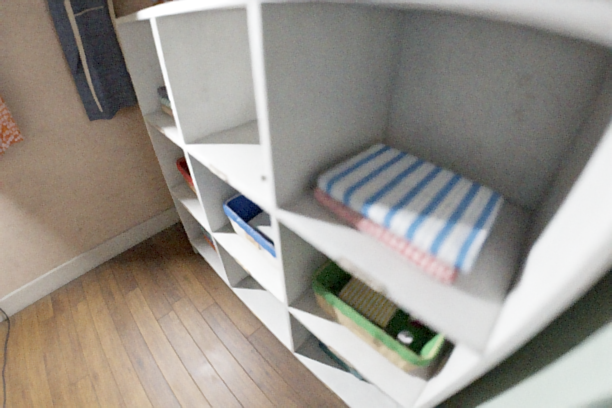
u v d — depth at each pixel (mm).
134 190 1220
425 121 534
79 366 820
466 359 326
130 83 952
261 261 759
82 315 987
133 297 1083
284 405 794
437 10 299
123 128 1057
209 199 778
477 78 422
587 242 158
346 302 621
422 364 441
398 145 609
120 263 1228
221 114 681
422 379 508
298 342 828
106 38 814
